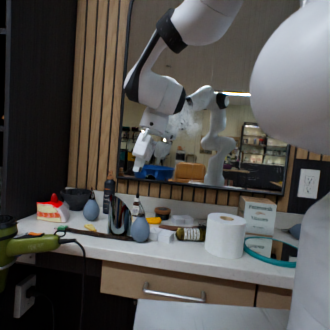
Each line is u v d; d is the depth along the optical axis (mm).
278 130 162
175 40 501
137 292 634
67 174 1055
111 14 978
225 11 442
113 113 1002
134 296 636
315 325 187
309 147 165
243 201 856
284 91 144
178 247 672
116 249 624
